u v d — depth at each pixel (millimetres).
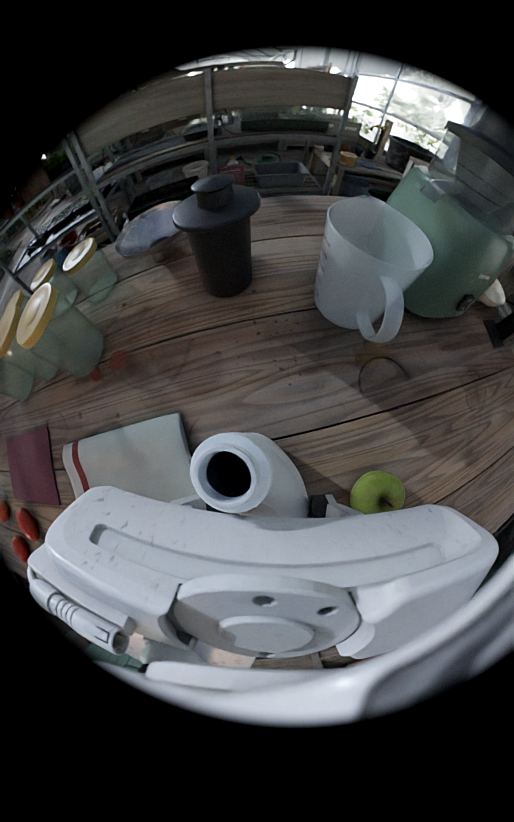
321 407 295
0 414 206
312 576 66
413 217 221
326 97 472
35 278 185
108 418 261
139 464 247
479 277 219
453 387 322
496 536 1073
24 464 200
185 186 1168
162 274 321
